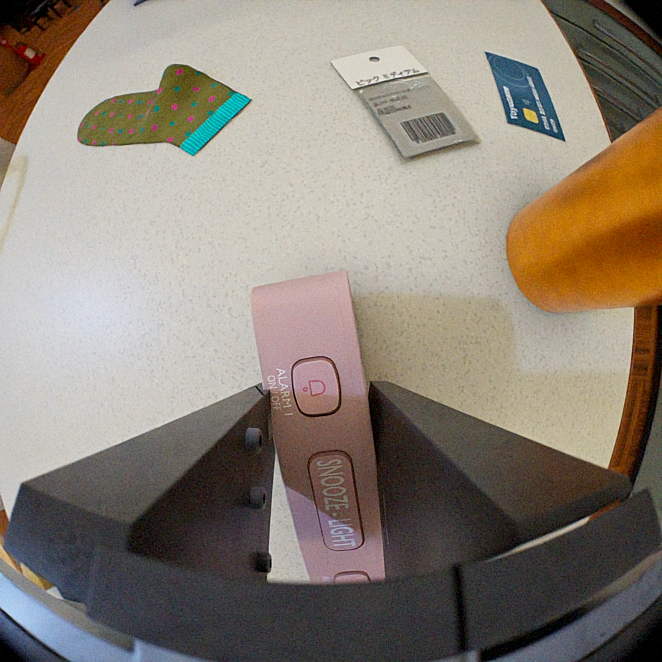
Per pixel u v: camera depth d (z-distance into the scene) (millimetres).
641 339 937
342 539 96
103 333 180
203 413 65
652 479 729
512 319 157
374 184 163
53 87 194
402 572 54
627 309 147
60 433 187
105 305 180
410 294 162
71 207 184
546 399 155
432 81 154
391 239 163
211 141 172
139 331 177
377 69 159
